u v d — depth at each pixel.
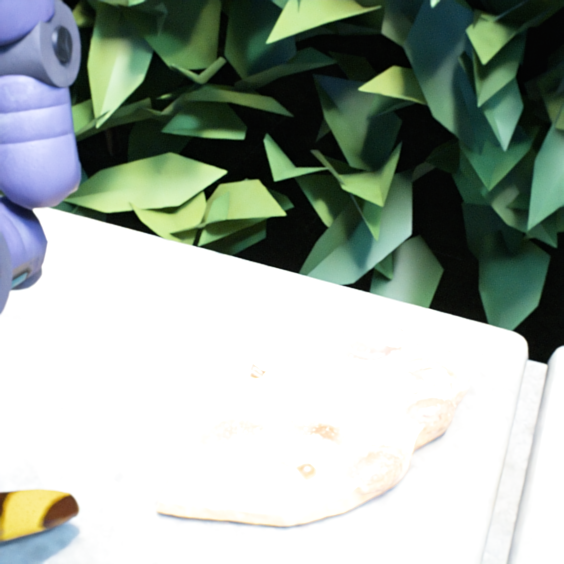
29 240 0.143
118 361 0.314
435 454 0.301
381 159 0.578
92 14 0.547
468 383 0.308
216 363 0.316
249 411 0.295
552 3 0.498
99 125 0.528
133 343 0.319
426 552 0.281
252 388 0.299
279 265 0.839
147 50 0.525
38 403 0.303
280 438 0.289
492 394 0.315
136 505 0.285
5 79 0.134
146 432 0.300
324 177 0.581
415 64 0.510
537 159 0.502
